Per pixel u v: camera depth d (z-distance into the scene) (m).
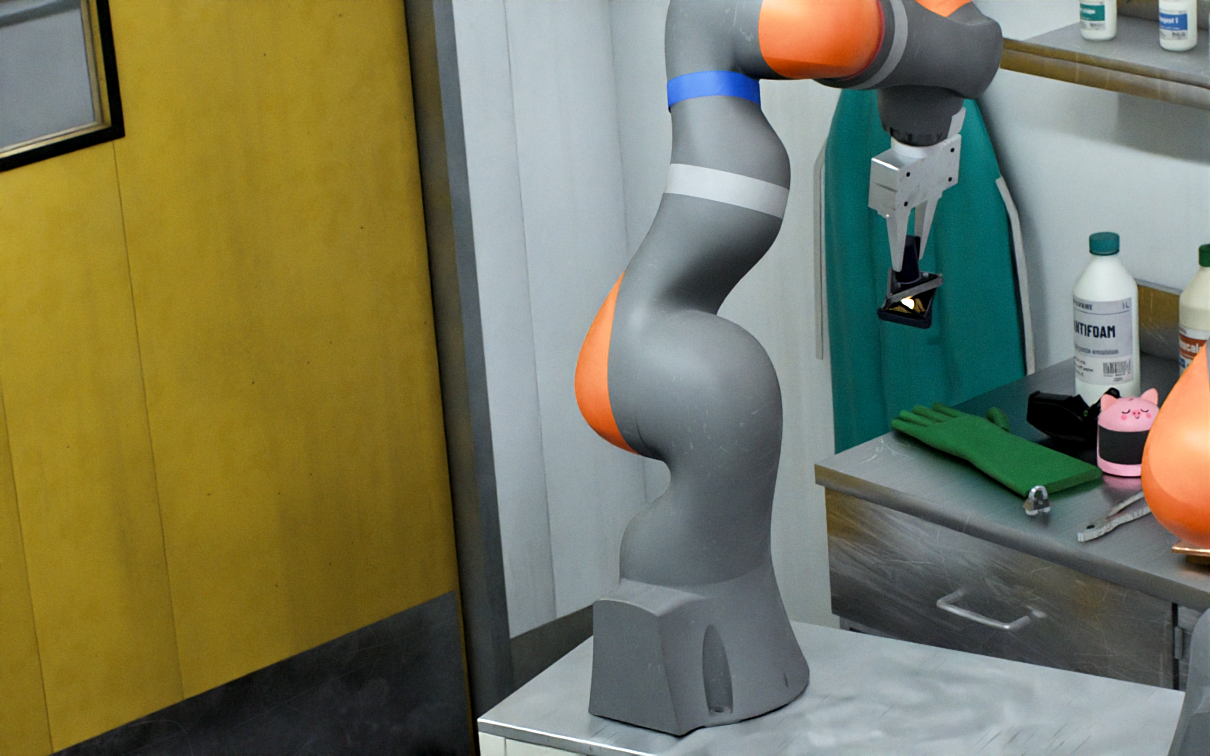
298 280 5.451
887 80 4.129
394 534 5.693
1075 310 4.732
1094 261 4.710
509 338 5.681
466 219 5.561
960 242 5.131
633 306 3.915
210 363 5.375
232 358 5.400
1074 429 4.653
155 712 5.449
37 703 5.300
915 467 4.625
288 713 5.626
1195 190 4.832
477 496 5.708
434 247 5.601
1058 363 4.948
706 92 3.913
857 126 5.232
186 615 5.450
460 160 5.527
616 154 5.747
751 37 3.887
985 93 5.082
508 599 5.804
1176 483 3.548
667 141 5.651
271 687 5.591
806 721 3.952
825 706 3.984
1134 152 4.897
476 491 5.706
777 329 5.578
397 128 5.515
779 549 5.730
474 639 5.831
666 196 3.923
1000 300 5.118
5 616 5.227
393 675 5.756
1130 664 4.340
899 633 4.652
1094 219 4.991
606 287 5.797
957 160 4.408
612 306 3.938
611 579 5.951
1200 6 4.725
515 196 5.624
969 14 4.236
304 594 5.596
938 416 4.740
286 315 5.451
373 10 5.433
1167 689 3.960
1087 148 4.962
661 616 3.901
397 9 5.464
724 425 3.854
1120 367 4.728
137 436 5.314
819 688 4.030
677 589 3.940
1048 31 4.954
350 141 5.459
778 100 5.423
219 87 5.274
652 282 3.911
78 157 5.136
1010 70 4.724
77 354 5.210
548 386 5.760
